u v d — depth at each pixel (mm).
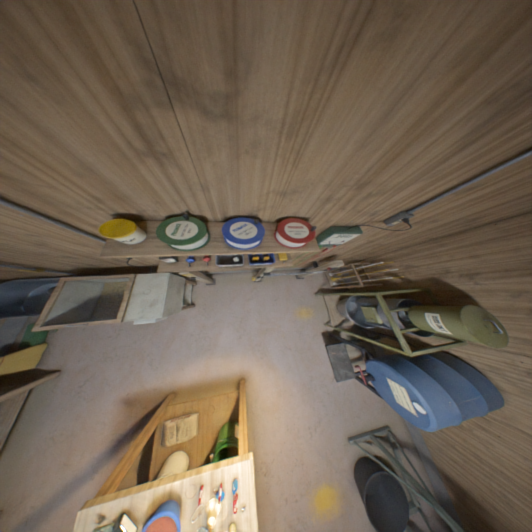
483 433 1048
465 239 1068
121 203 481
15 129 265
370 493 1281
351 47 205
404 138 342
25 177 360
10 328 1400
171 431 1125
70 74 208
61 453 1147
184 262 878
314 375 1651
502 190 590
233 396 1324
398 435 1508
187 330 1677
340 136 325
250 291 2013
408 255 1434
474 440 1093
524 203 719
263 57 207
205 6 168
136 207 507
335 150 357
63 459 1135
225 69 215
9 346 1386
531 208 784
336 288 2105
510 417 935
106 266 1225
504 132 347
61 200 446
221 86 232
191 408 1246
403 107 281
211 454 1041
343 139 332
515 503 939
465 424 1133
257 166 384
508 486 960
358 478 1263
